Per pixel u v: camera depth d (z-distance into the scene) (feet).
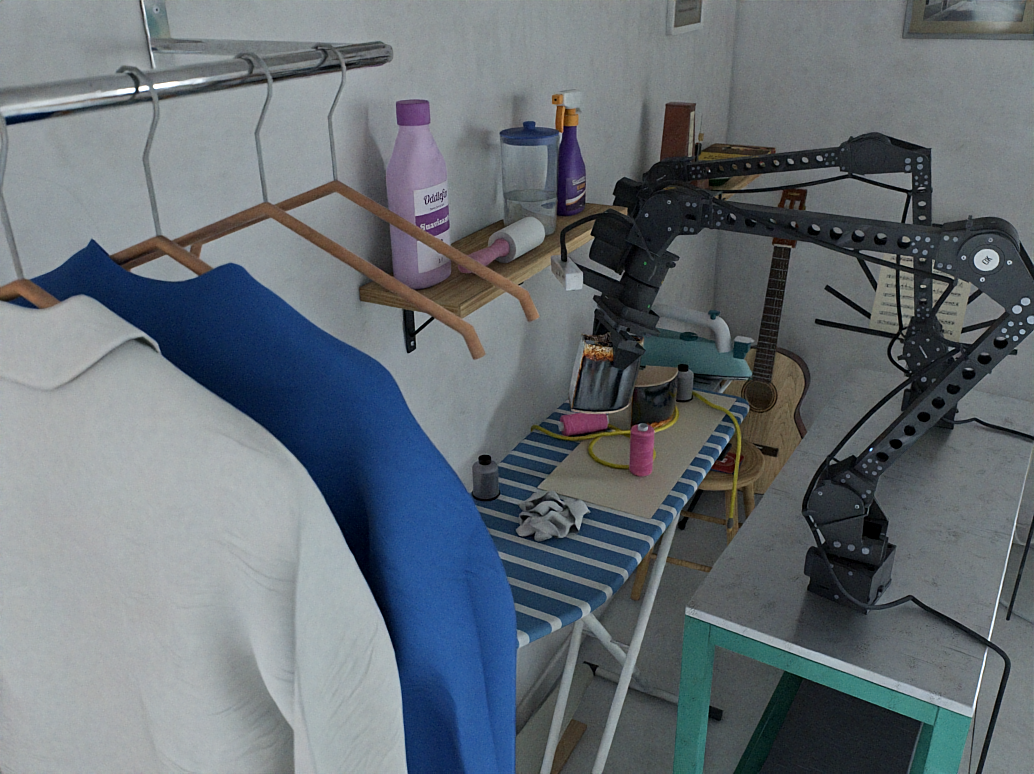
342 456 2.000
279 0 3.596
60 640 2.252
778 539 4.749
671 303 8.879
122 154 3.096
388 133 4.380
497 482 5.175
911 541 4.714
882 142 5.368
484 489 5.140
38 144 2.823
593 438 5.824
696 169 5.960
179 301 2.101
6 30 2.669
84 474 1.807
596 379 4.249
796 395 9.404
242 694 1.927
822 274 9.543
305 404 1.980
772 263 9.290
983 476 5.293
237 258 3.659
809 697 6.220
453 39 4.717
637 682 7.275
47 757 2.396
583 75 6.167
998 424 5.878
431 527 1.990
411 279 4.296
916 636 4.054
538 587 4.448
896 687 3.816
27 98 1.755
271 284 3.861
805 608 4.240
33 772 2.437
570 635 8.044
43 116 1.798
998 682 7.755
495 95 5.196
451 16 4.662
